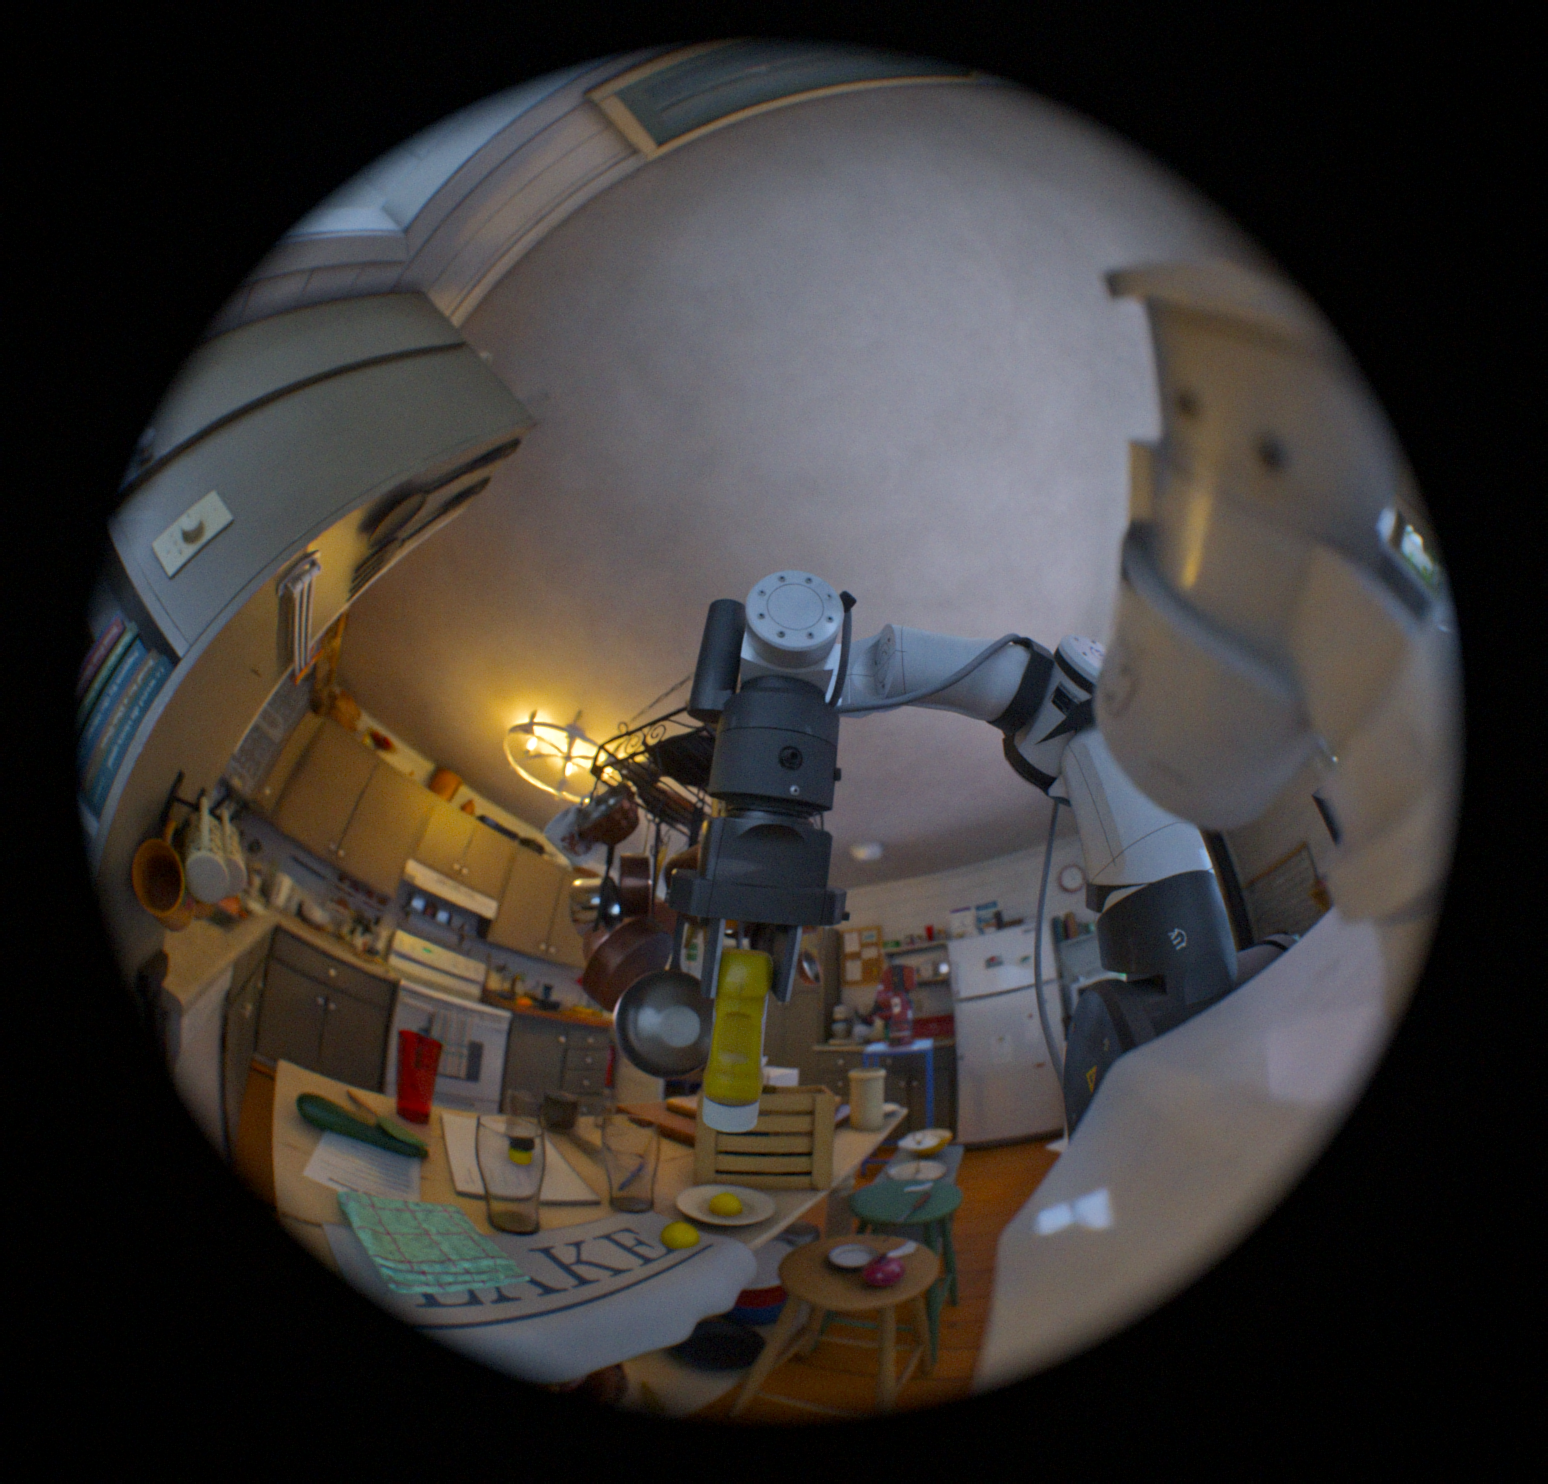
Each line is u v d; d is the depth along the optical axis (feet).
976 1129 4.764
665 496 3.423
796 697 0.816
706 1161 1.233
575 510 3.469
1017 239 0.973
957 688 0.918
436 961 5.791
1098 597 3.829
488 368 1.579
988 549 3.642
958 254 1.303
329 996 2.656
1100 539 3.226
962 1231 1.855
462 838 7.257
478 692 5.701
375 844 5.238
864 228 1.265
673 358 2.332
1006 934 7.349
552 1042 6.124
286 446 0.448
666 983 1.909
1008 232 0.942
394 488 1.093
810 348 2.269
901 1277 0.585
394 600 4.070
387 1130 0.454
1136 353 1.419
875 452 3.004
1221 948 0.282
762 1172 1.334
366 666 5.100
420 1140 0.527
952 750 6.469
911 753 6.571
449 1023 4.261
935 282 1.594
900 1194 1.725
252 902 1.760
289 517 0.580
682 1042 1.694
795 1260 0.920
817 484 3.311
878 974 10.336
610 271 1.552
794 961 0.765
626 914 2.329
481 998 6.005
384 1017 3.429
